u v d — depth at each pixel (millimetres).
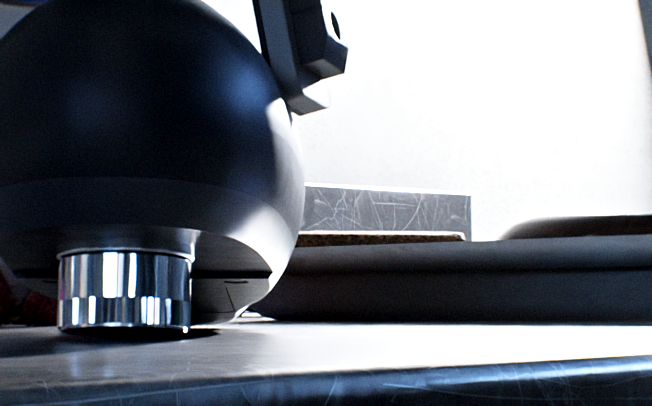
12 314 544
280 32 367
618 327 428
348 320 595
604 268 512
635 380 255
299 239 768
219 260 372
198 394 191
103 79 318
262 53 367
